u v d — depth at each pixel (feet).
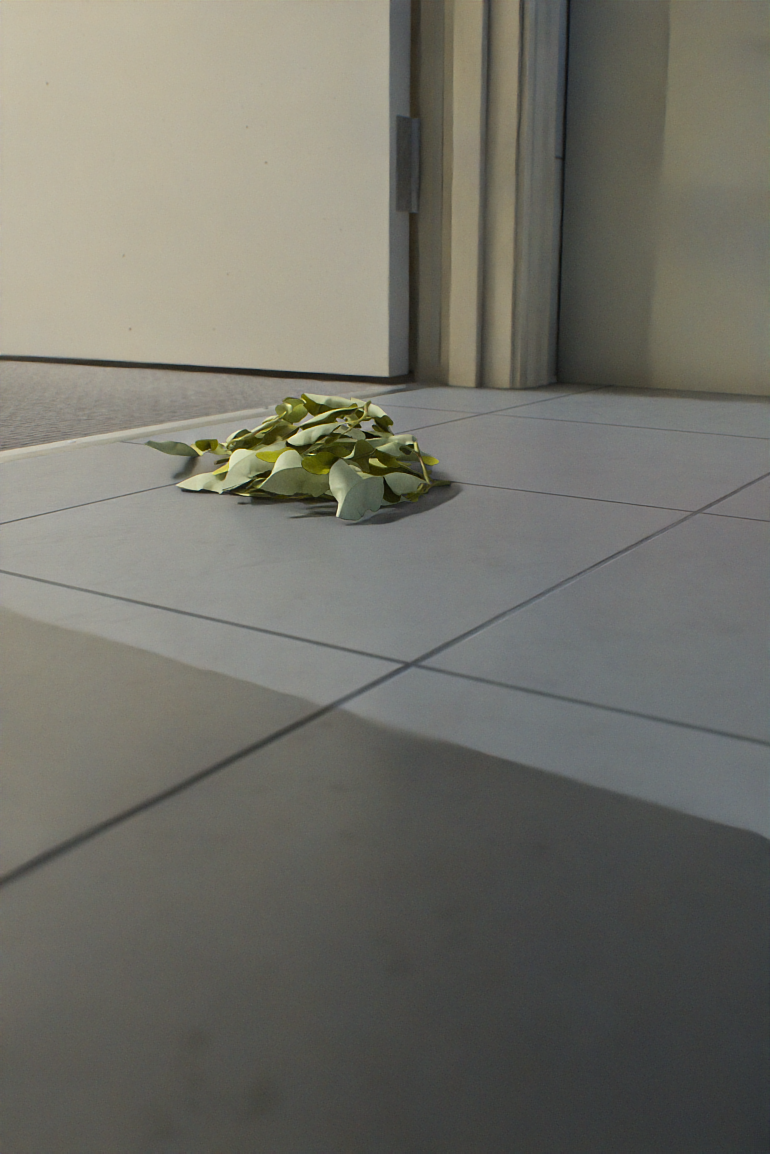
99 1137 0.612
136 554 1.833
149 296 4.742
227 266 4.497
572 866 0.894
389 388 4.059
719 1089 0.648
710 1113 0.630
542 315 4.202
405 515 2.109
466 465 2.615
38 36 4.742
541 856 0.909
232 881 0.872
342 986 0.745
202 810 0.985
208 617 1.513
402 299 4.229
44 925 0.812
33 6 4.720
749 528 2.014
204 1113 0.631
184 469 2.565
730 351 4.007
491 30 3.878
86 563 1.779
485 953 0.781
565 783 1.036
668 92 3.921
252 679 1.292
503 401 3.776
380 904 0.842
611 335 4.238
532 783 1.036
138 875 0.880
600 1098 0.643
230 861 0.901
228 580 1.686
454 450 2.817
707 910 0.832
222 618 1.509
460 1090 0.650
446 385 4.243
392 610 1.544
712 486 2.384
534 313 4.128
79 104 4.708
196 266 4.578
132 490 2.335
